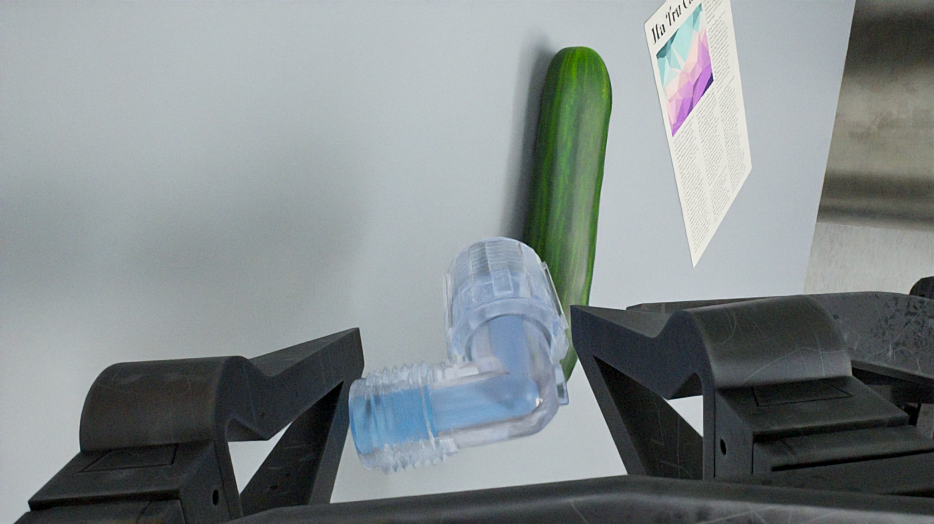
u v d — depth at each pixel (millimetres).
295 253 249
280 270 245
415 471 316
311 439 136
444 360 322
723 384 89
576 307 159
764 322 92
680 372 100
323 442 135
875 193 1253
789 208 740
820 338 90
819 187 832
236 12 219
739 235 622
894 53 1167
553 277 332
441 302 315
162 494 79
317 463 130
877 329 158
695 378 98
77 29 183
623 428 132
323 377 136
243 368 101
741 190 611
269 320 244
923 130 1142
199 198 218
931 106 1127
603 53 397
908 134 1159
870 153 1211
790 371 89
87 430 91
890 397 187
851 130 1217
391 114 276
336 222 262
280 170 240
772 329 91
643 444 127
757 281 683
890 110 1168
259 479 129
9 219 177
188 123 212
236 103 223
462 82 307
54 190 185
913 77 1142
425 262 303
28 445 187
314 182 252
